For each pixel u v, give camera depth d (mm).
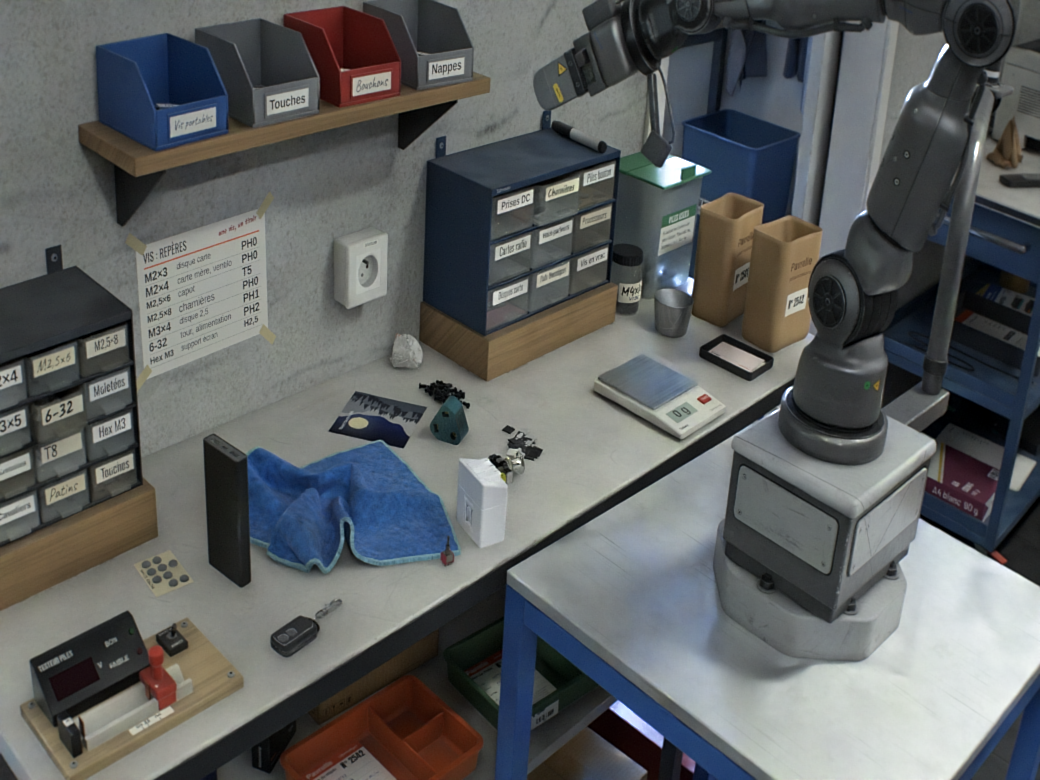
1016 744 1496
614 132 2179
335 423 1686
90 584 1337
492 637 1855
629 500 1568
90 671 1158
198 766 1145
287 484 1511
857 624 1302
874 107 2995
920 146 1143
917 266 3511
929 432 3602
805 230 2023
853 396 1276
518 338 1856
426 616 1357
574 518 1541
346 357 1819
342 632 1308
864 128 3029
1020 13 3650
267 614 1322
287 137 1433
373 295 1771
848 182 3097
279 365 1720
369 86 1514
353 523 1470
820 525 1261
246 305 1641
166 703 1160
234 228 1590
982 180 3035
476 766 1660
